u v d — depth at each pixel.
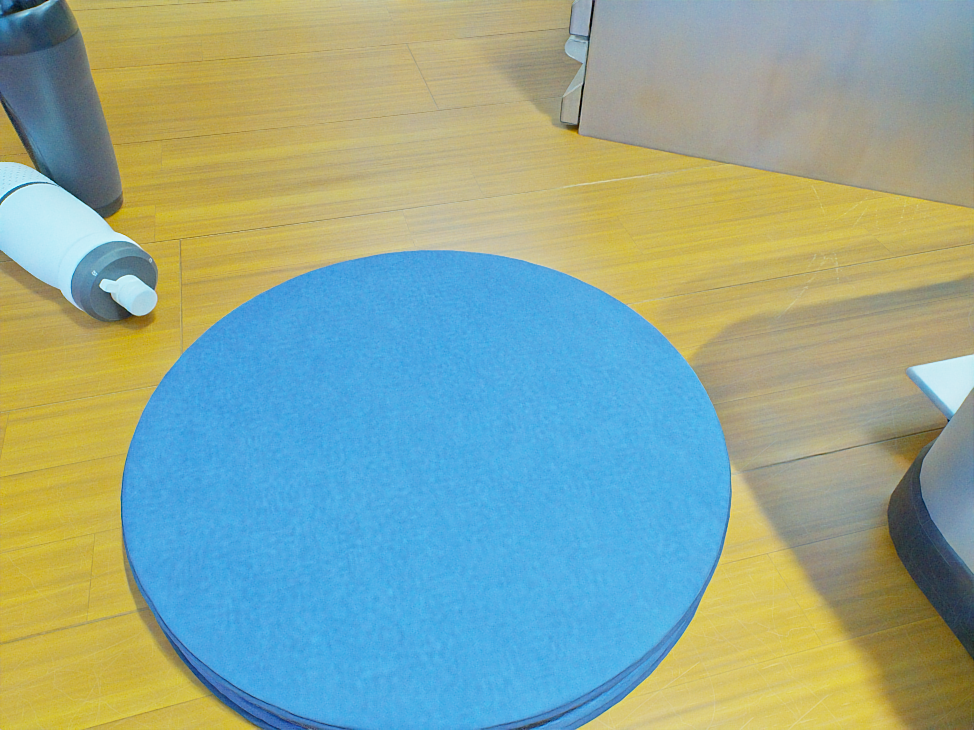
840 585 0.505
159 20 1.100
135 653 0.464
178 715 0.440
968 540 0.458
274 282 0.707
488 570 0.447
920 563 0.494
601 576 0.447
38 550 0.511
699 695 0.453
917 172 0.805
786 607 0.493
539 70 1.021
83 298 0.623
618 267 0.733
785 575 0.509
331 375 0.552
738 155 0.857
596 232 0.772
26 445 0.571
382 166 0.849
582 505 0.479
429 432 0.517
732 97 0.817
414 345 0.576
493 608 0.432
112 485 0.548
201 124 0.903
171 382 0.550
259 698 0.400
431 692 0.402
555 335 0.587
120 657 0.463
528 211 0.795
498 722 0.393
